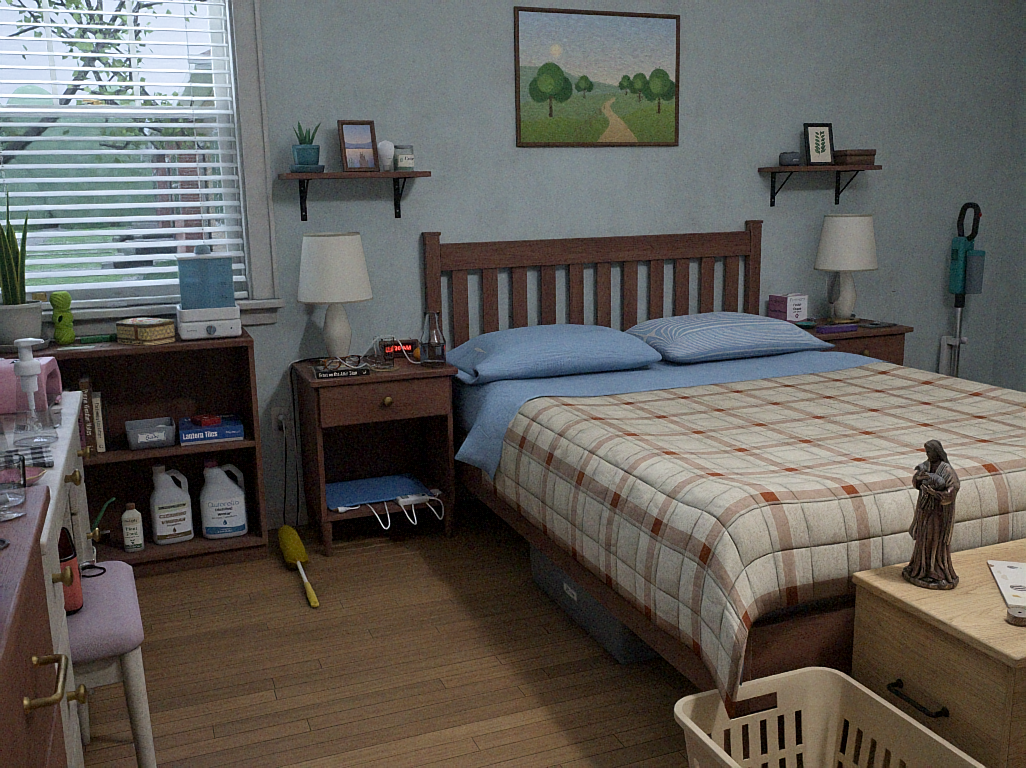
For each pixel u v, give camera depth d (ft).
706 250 12.936
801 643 6.299
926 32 13.833
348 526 11.615
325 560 10.556
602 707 7.456
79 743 5.283
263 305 10.899
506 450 9.261
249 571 10.293
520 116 11.781
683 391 9.781
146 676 8.085
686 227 12.951
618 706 7.465
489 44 11.515
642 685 7.772
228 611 9.314
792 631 6.253
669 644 6.888
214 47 10.816
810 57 13.193
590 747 6.927
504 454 9.300
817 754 6.216
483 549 10.781
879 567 6.408
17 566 3.071
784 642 6.244
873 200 14.017
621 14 12.020
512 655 8.317
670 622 6.501
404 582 9.917
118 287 10.513
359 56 10.985
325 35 10.808
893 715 5.689
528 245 11.979
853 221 12.982
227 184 11.001
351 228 11.300
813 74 13.259
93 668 5.670
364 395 10.369
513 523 9.705
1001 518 6.786
